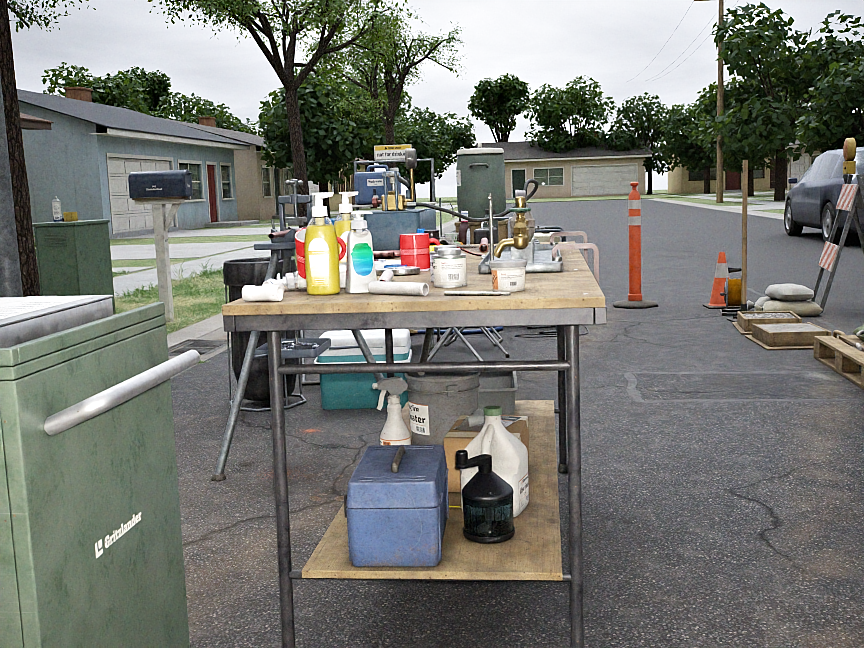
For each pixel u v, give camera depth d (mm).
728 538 2940
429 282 2274
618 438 4126
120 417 1368
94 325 1295
